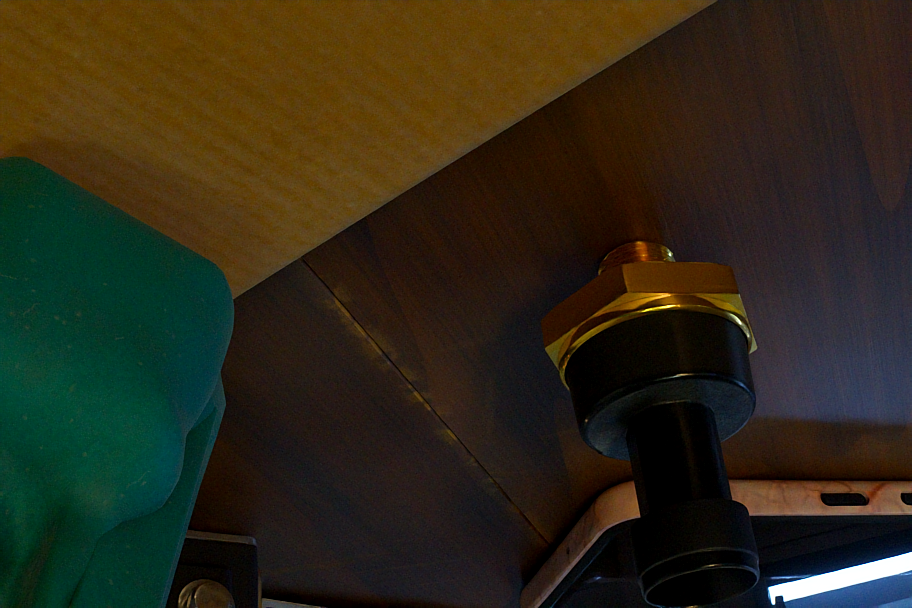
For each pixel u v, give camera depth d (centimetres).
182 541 8.4
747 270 21.2
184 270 8.9
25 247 8.1
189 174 10.5
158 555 7.9
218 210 10.9
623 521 27.3
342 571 31.3
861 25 16.4
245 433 24.6
